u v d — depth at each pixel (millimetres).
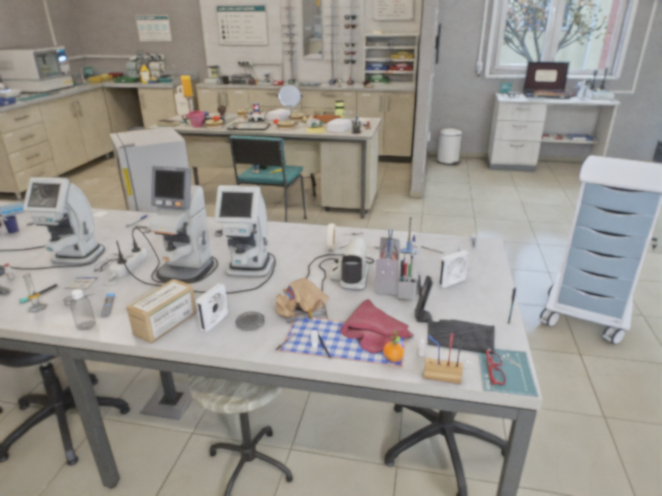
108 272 1971
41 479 1992
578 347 2703
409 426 2216
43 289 1831
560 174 5371
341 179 4312
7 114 4559
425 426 2057
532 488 1927
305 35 5697
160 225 1791
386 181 5236
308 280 1731
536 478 1967
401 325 1609
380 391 1423
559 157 5756
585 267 2627
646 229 2404
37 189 1887
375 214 4427
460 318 1656
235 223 1762
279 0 5598
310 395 2398
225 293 1811
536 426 2207
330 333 1589
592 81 4955
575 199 4697
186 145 4706
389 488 1935
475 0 5227
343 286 1832
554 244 3842
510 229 4102
